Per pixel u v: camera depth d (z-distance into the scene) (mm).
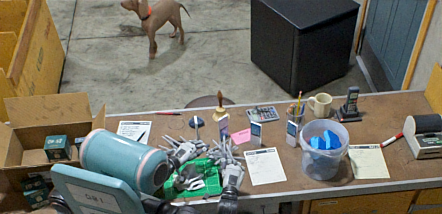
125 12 4801
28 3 3873
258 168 2100
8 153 1991
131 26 4634
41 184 1912
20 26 3586
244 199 1988
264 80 4079
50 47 3855
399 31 3433
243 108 2374
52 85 3791
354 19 3703
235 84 4043
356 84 4037
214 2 4939
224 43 4450
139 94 3952
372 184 2039
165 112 2338
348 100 2240
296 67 3690
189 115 2339
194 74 4135
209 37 4515
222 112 2282
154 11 4008
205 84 4043
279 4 3657
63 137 2085
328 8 3614
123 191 1210
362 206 2143
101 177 1219
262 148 2187
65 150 2060
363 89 3992
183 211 1422
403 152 2167
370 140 2220
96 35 4526
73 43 4435
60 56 4102
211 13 4798
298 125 2286
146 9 3934
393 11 3507
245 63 4242
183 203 1971
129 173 1306
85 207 1354
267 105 2389
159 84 4042
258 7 3774
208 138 2231
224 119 2142
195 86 4025
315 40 3603
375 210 2175
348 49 3895
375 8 3839
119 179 1217
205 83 4052
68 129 2120
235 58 4292
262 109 2341
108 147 1331
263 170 2092
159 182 1352
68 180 1252
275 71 3965
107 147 1331
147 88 4005
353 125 2289
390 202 2147
